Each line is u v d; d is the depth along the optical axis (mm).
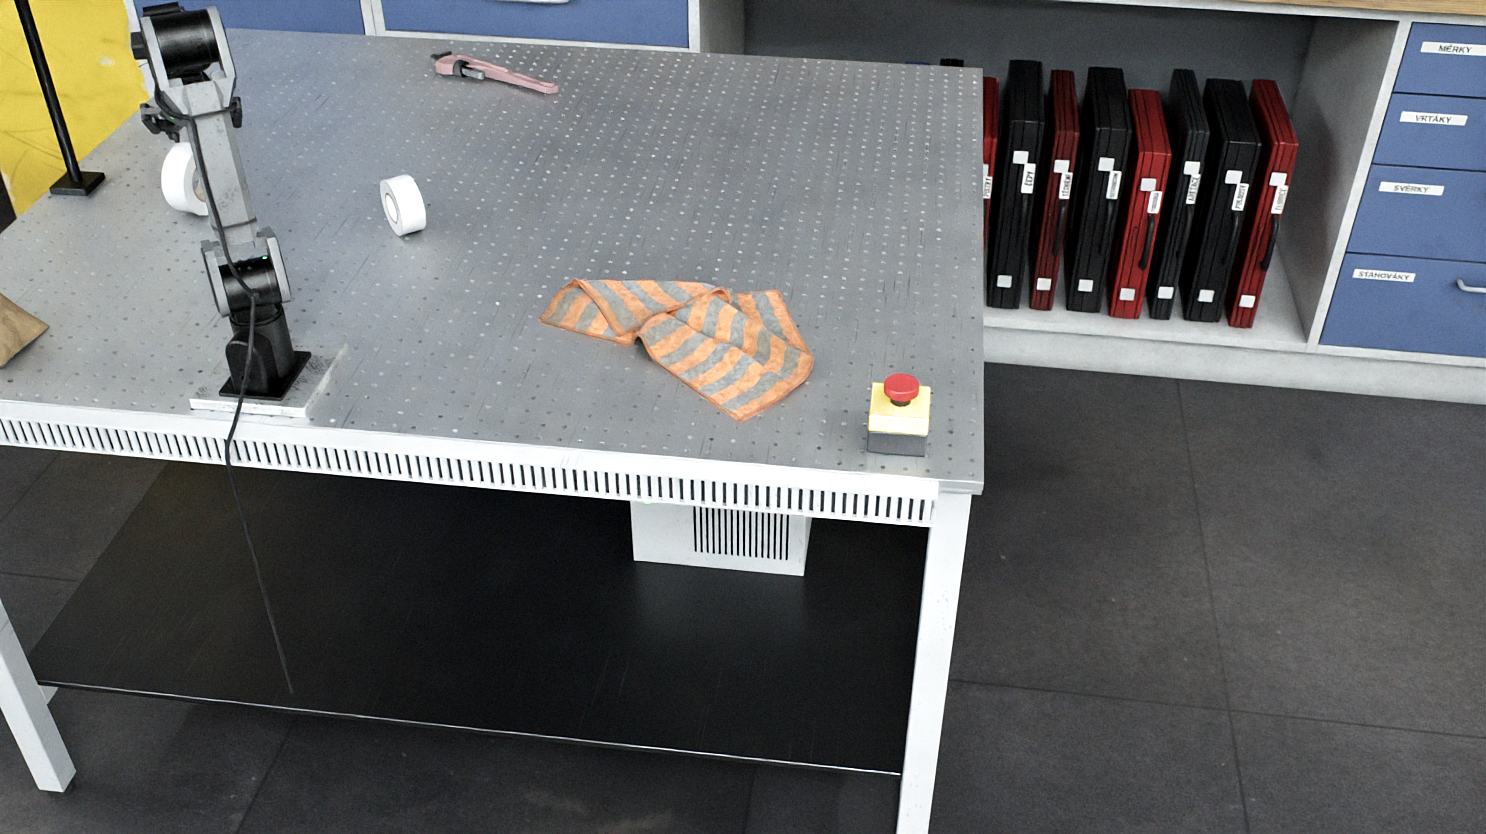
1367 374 3098
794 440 1663
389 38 2634
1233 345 3066
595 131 2319
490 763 2311
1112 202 2954
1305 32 3234
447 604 2273
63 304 1899
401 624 2237
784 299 1910
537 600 2281
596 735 2059
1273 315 3125
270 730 2365
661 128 2328
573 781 2283
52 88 2066
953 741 2349
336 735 2357
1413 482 2887
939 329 1852
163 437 1689
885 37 3392
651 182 2177
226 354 1675
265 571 2334
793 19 3399
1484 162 2737
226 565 2345
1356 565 2689
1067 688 2442
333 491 2498
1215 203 2931
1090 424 3042
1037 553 2716
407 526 2424
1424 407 3093
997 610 2593
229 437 1647
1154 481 2889
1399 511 2815
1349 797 2257
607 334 1832
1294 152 2825
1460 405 3099
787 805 2245
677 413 1705
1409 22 2600
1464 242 2842
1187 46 3295
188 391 1740
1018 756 2324
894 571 2336
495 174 2198
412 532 2412
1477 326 2950
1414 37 2615
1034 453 2962
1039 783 2280
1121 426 3037
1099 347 3160
